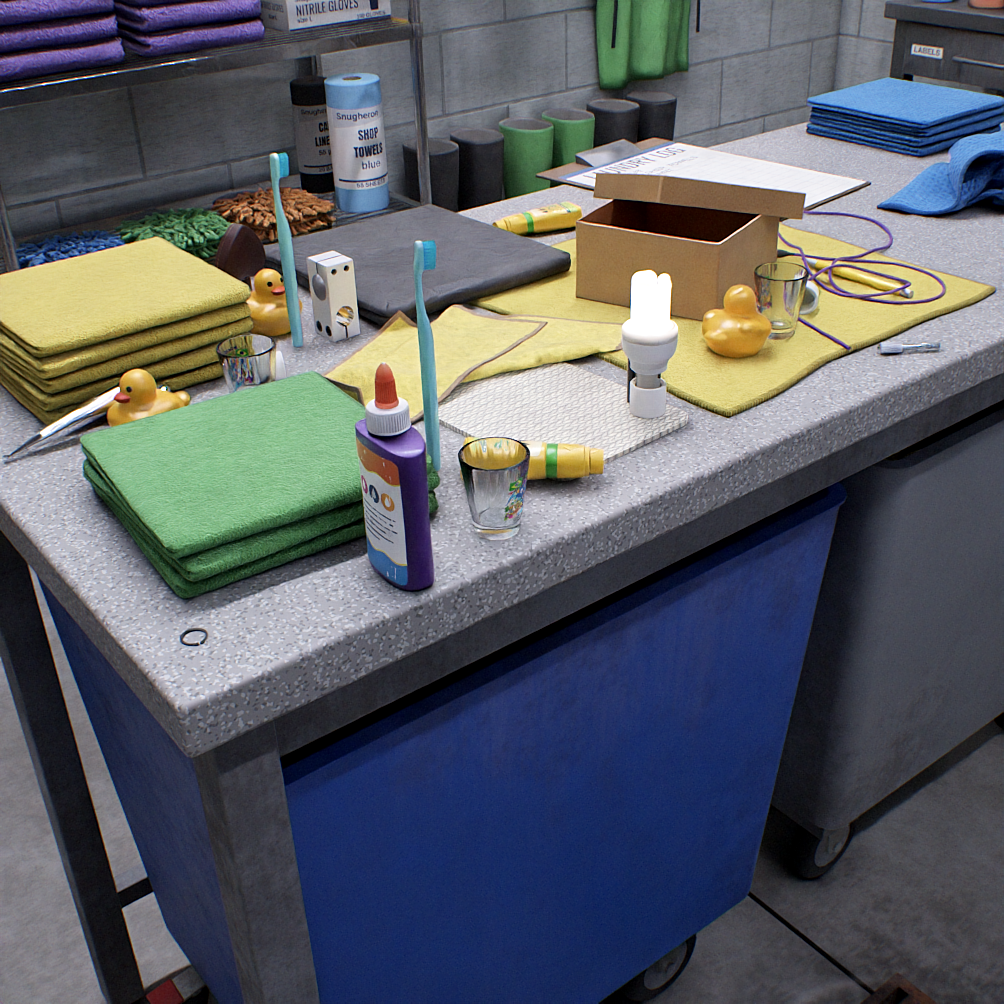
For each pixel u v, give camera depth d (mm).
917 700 1538
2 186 2549
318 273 1134
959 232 1372
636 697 1125
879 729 1505
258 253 1216
